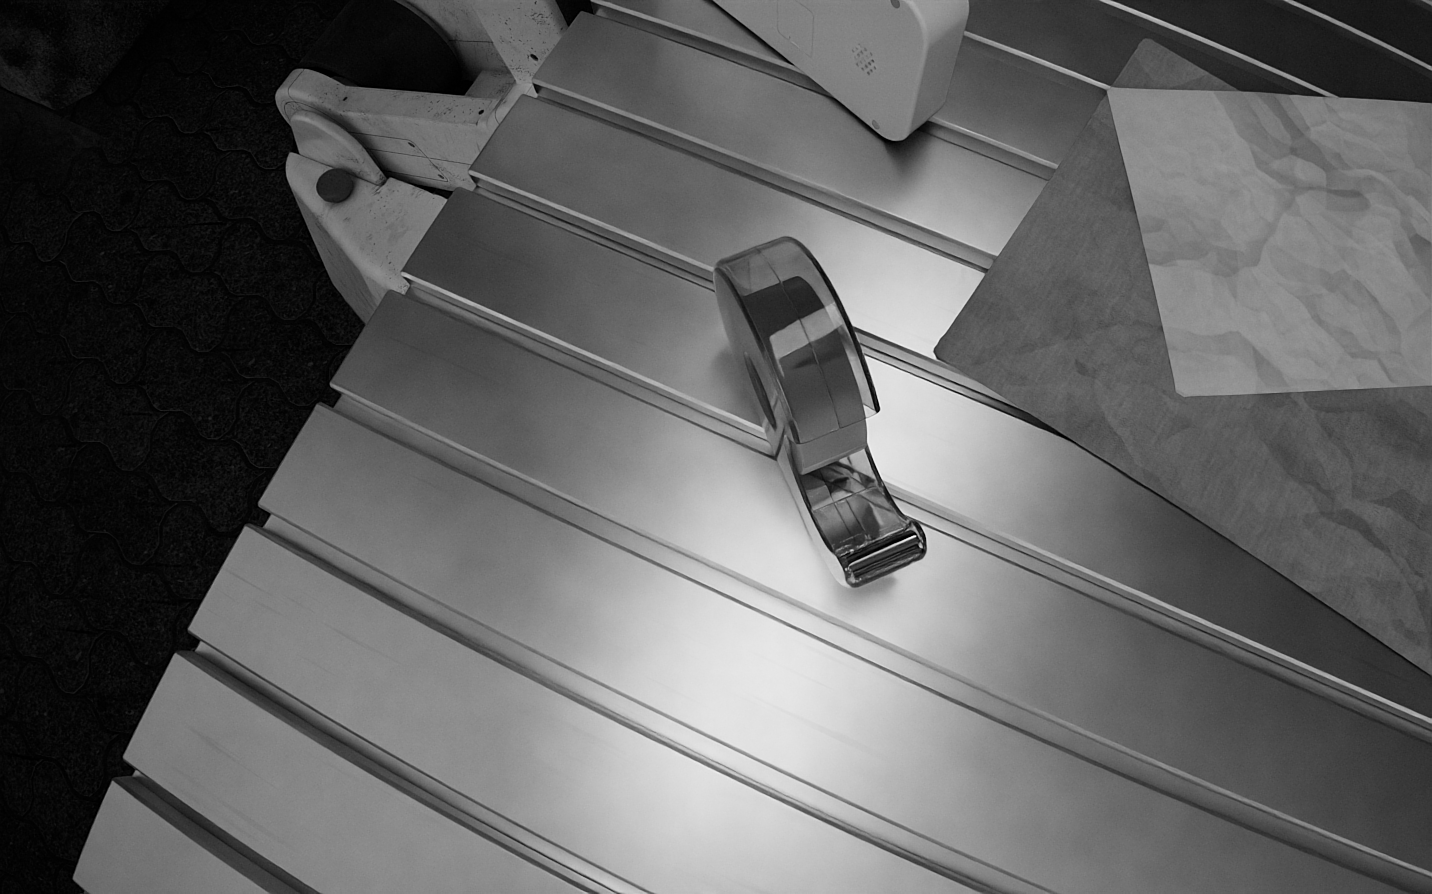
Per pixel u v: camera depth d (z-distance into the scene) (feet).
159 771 0.947
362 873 0.922
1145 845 0.947
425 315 1.142
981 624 1.025
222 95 4.435
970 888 0.932
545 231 1.184
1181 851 0.945
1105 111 1.259
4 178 4.281
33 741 3.327
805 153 1.231
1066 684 1.004
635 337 1.136
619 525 1.096
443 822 0.944
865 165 1.226
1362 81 1.308
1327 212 1.212
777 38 1.250
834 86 1.230
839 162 1.227
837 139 1.240
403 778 0.994
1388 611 1.028
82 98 4.461
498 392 1.108
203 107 4.404
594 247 1.177
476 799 0.953
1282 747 0.982
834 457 0.917
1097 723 0.991
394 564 1.036
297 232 4.154
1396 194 1.227
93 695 3.410
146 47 4.563
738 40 1.296
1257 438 1.101
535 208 1.235
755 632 1.018
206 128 4.359
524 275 1.162
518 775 0.962
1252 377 1.123
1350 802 0.961
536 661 1.041
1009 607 1.032
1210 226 1.197
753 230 1.190
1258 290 1.166
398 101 2.451
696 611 1.025
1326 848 0.980
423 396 1.105
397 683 0.991
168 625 3.522
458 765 0.964
